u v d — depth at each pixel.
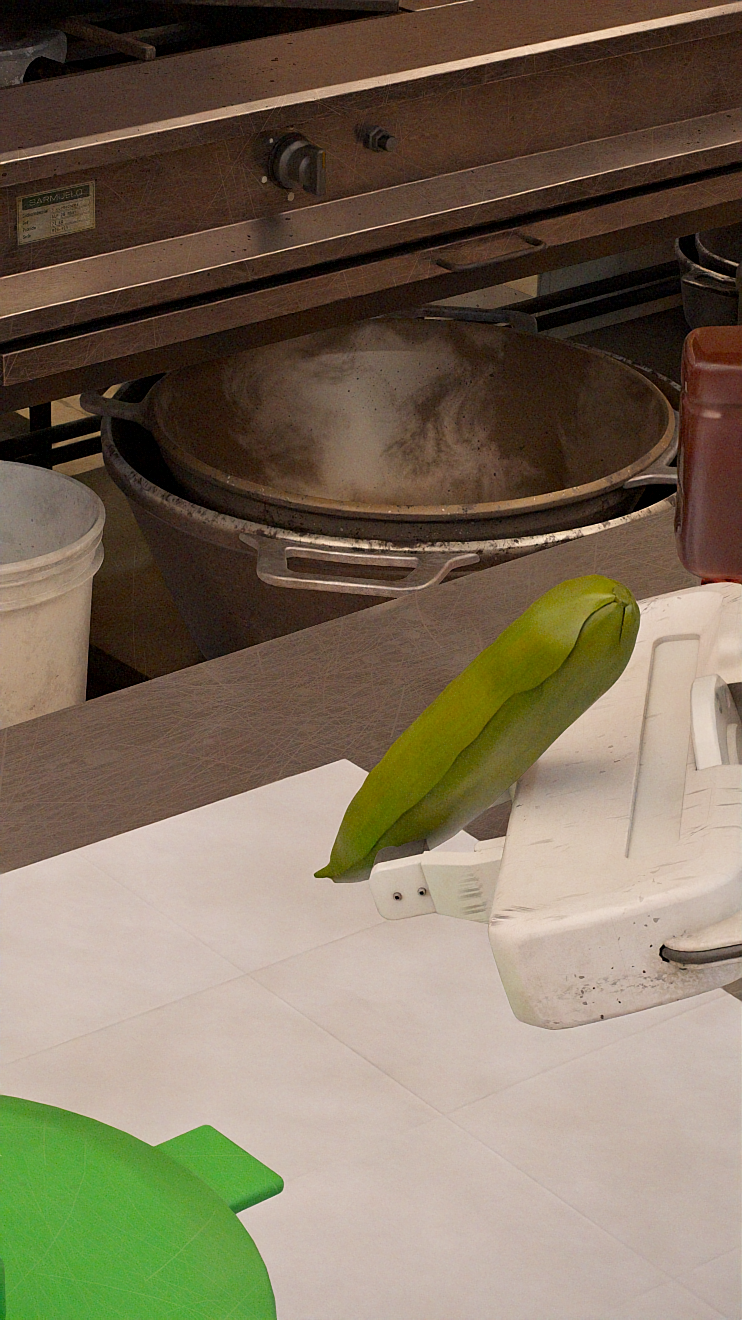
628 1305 1.251
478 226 3.214
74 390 2.990
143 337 2.966
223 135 2.934
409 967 1.476
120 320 2.977
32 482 3.413
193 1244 1.018
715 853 0.893
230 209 3.020
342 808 1.614
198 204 2.992
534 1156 1.341
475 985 1.463
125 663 3.559
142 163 2.931
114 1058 1.402
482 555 3.176
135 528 3.900
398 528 3.221
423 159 3.157
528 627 0.906
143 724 1.694
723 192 3.415
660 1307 1.250
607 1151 1.346
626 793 0.941
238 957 1.481
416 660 1.772
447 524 3.221
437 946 1.494
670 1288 1.261
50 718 1.698
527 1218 1.301
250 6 3.275
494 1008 1.446
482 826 1.601
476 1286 1.260
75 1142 1.066
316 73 3.046
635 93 3.317
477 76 3.115
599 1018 0.897
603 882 0.897
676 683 1.003
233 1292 1.003
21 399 2.954
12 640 3.225
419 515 3.203
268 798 1.622
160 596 3.722
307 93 2.991
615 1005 0.895
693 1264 1.276
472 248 3.202
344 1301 1.249
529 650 0.905
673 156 3.320
